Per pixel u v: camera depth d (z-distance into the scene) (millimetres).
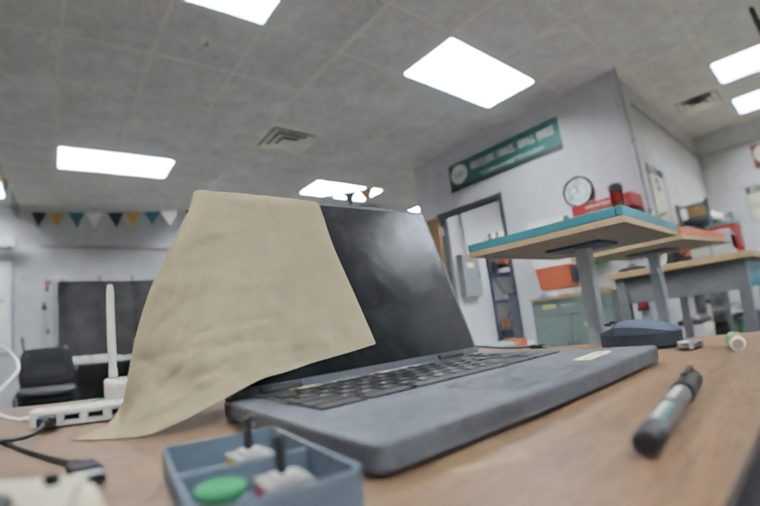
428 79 3624
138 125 3769
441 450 192
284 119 4048
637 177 3545
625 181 3628
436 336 513
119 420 342
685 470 136
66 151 3998
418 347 489
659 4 2800
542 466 167
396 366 459
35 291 5123
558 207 4141
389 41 3069
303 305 432
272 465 178
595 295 888
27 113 3226
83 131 3698
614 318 3449
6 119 3238
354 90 3685
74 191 5054
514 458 181
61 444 282
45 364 3372
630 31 3123
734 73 3791
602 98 3775
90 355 5202
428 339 503
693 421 188
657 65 3647
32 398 2878
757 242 5030
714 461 138
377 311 482
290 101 3736
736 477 121
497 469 171
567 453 177
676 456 151
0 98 2936
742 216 5173
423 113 4244
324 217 511
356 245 517
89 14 2345
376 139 4719
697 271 1419
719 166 5389
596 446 180
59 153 4011
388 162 5440
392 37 3026
